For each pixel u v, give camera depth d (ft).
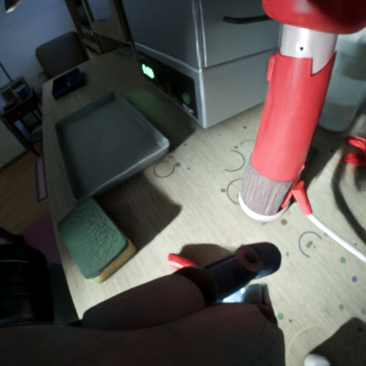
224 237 0.738
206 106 0.932
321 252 0.635
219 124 1.123
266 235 0.715
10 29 4.482
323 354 0.434
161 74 1.136
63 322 0.898
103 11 2.029
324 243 0.651
